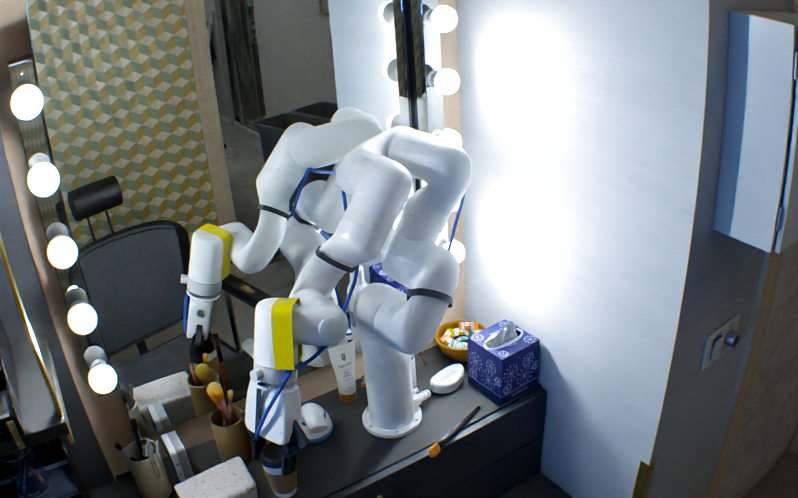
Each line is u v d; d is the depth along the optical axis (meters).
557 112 1.166
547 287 1.335
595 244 1.182
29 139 0.894
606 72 1.040
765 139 0.883
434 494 1.332
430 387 1.443
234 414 1.272
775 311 1.548
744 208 0.953
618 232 1.124
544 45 1.141
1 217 0.942
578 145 1.147
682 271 1.023
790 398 1.960
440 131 1.317
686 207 0.981
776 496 2.050
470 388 1.450
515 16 1.179
